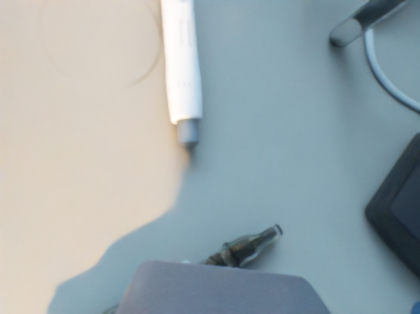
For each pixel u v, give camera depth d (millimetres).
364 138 246
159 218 197
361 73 255
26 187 180
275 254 213
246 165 217
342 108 245
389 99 258
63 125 190
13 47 190
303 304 62
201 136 212
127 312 53
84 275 181
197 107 197
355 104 249
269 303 61
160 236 195
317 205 227
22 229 177
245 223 211
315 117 238
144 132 202
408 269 238
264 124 226
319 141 235
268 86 231
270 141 225
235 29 231
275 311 58
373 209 225
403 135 256
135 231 192
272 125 227
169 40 202
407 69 268
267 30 238
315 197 227
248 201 214
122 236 189
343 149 240
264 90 230
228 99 221
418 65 272
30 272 175
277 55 237
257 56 233
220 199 209
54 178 185
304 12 250
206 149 211
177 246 197
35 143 185
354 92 250
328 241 224
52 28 198
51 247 179
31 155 183
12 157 181
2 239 174
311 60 245
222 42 227
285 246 215
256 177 218
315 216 225
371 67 257
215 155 212
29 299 173
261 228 213
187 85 196
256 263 208
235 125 220
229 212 209
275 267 211
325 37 251
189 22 204
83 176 189
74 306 177
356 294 224
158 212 197
